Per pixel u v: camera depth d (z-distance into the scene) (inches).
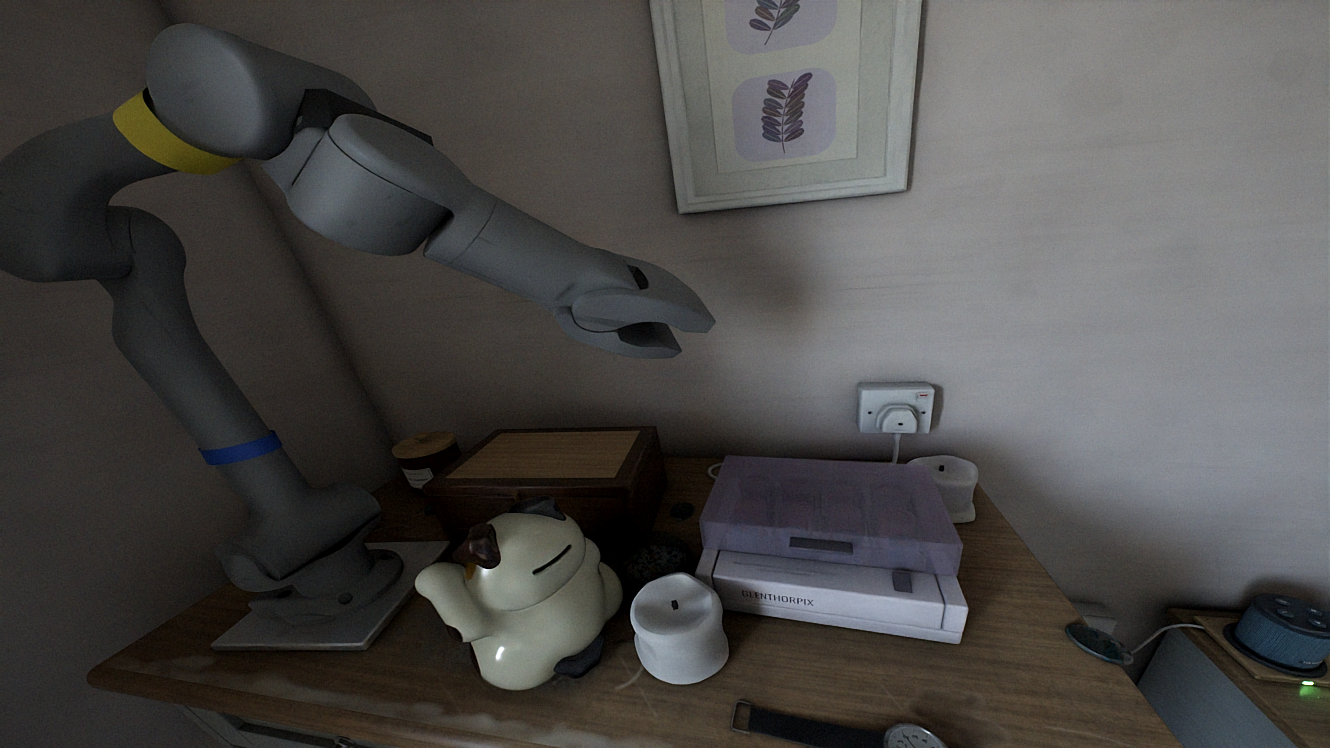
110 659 16.46
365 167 8.44
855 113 18.57
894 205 20.09
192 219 22.70
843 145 19.19
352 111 9.12
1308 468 22.18
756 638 15.05
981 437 24.63
